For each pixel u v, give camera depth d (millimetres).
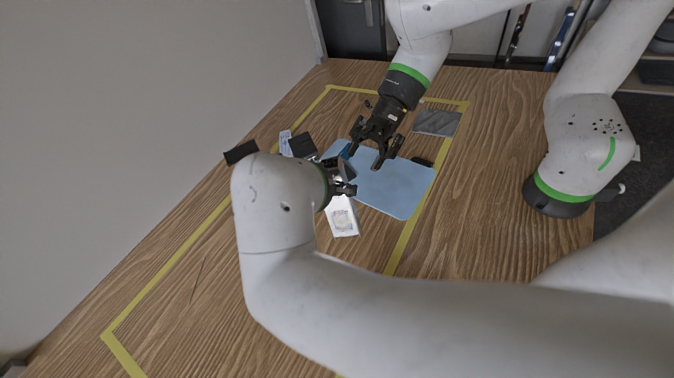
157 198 978
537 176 682
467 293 148
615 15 509
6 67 601
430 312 148
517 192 756
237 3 1019
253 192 297
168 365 679
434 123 1000
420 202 807
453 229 731
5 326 727
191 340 706
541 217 697
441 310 145
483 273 646
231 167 1119
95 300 855
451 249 699
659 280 221
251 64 1154
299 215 313
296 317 231
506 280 625
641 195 1461
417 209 795
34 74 639
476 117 976
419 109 1076
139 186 913
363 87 1268
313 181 362
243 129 1220
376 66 1360
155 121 896
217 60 1018
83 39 692
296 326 230
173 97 922
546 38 2186
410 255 714
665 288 220
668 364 82
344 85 1317
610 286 267
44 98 664
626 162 525
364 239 774
